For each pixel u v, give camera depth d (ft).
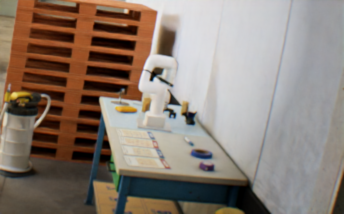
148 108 13.032
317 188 6.659
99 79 17.187
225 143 10.806
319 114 7.136
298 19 8.386
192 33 15.206
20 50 17.118
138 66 17.165
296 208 7.187
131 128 11.550
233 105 10.771
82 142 18.057
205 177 9.007
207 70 13.094
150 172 8.995
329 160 6.438
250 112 9.766
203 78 13.321
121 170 8.990
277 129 8.433
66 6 19.833
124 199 9.089
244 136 9.830
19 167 15.652
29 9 17.011
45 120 18.477
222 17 12.583
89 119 17.299
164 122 11.746
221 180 9.012
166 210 12.528
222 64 11.987
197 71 13.997
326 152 6.644
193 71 14.399
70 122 17.274
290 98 8.175
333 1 7.296
